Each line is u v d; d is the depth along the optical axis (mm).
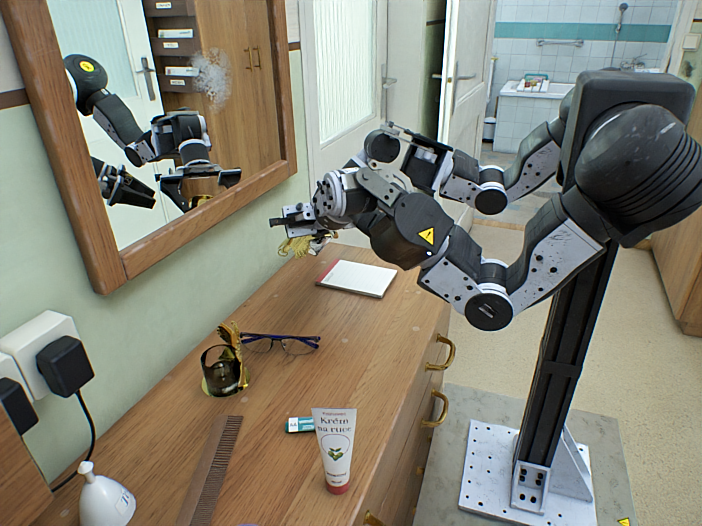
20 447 257
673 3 4027
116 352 641
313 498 553
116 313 630
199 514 533
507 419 1061
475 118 2537
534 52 4637
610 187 436
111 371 639
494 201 816
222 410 677
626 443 1546
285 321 865
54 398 561
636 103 517
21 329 500
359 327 845
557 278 515
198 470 584
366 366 755
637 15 4170
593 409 1681
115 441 629
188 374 744
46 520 530
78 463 598
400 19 1743
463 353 1968
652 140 407
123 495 531
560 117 746
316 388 713
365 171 526
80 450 610
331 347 798
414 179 822
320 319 869
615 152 422
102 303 605
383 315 876
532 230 522
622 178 424
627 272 2520
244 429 646
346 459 531
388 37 1791
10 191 470
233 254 864
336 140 1530
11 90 453
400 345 799
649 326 2100
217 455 605
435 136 2287
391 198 527
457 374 1858
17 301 497
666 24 4116
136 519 531
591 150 466
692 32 2190
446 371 1874
